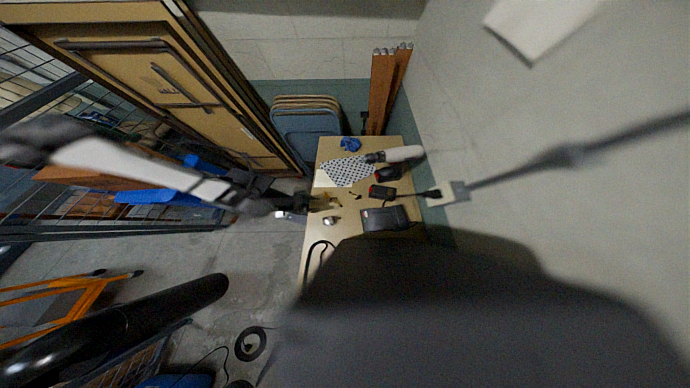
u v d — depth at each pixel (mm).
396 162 441
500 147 240
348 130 1152
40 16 440
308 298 95
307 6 496
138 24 458
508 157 228
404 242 345
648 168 119
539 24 184
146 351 841
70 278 1015
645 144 120
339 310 85
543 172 186
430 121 459
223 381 897
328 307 87
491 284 106
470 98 300
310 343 75
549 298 88
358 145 649
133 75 600
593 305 83
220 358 946
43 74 709
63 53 527
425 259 183
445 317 80
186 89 658
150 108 752
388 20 532
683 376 68
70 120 178
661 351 72
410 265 160
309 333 78
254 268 1195
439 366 71
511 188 224
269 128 966
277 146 1073
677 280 109
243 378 902
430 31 450
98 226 683
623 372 69
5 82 561
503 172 219
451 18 353
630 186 127
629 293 129
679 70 107
